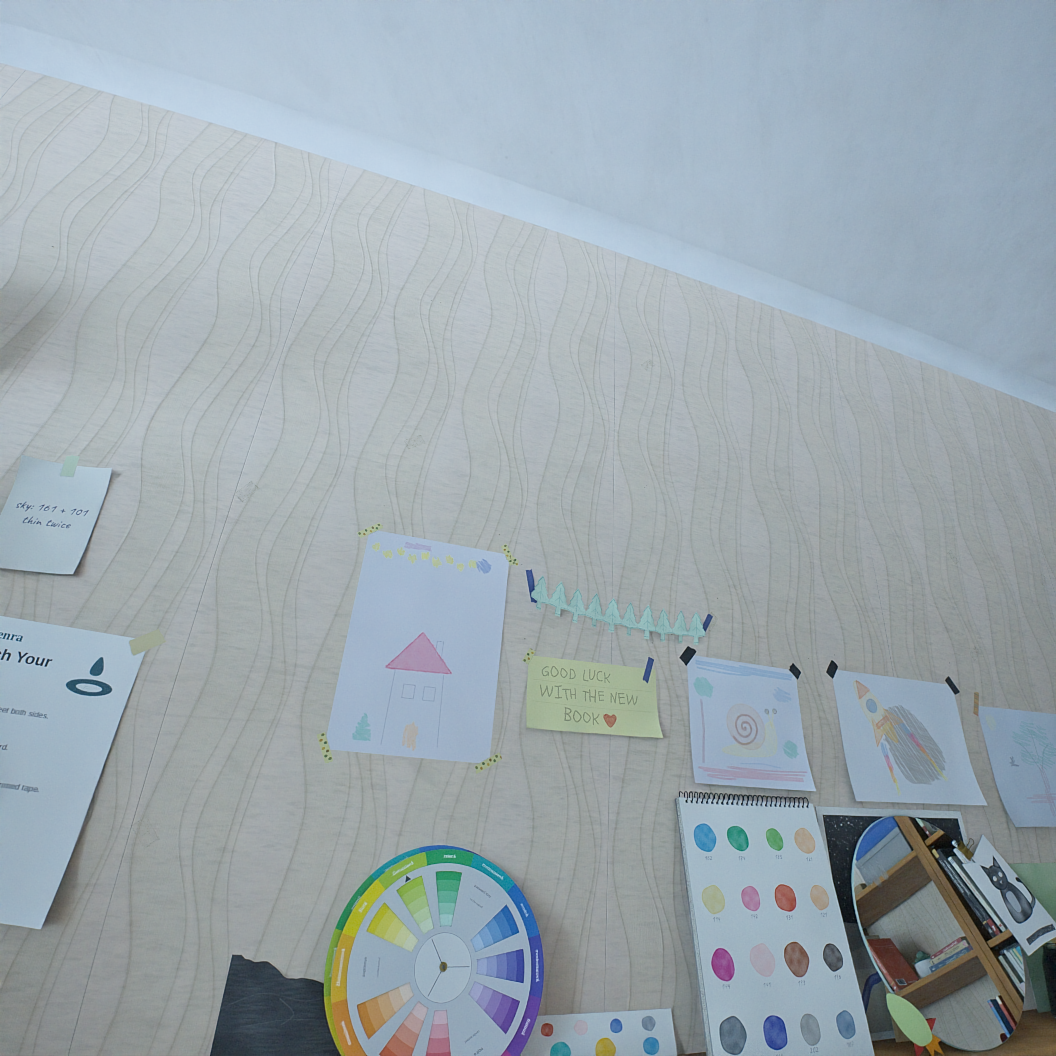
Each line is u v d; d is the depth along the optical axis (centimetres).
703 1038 66.1
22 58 89.0
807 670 91.7
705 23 82.2
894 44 82.0
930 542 113.6
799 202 107.8
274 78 93.5
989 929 77.7
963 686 101.4
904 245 114.2
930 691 98.2
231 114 97.8
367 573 75.1
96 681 60.8
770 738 84.2
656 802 75.6
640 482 95.6
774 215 110.9
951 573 112.1
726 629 89.7
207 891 57.1
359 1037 52.0
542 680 77.1
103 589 64.6
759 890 71.2
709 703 83.4
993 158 96.0
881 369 131.7
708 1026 60.6
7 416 68.3
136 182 87.2
